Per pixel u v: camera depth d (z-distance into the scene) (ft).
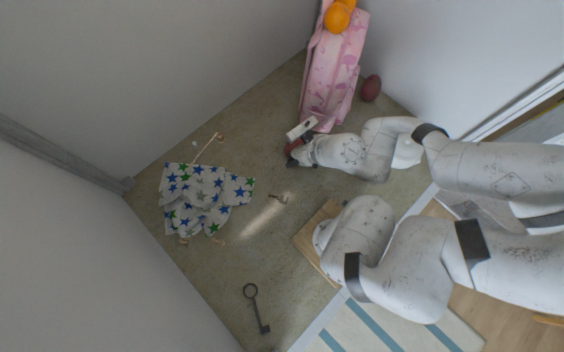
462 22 1.995
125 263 1.523
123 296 1.242
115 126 2.020
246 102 2.956
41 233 1.090
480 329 4.843
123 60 1.698
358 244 1.364
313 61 2.009
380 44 2.647
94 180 2.130
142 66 1.827
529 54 1.828
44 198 1.322
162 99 2.173
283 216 2.506
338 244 1.407
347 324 4.812
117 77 1.750
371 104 2.980
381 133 1.648
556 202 1.025
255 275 2.315
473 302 5.002
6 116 1.442
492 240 1.002
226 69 2.487
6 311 0.711
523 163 1.056
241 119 2.877
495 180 1.132
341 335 4.748
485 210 4.781
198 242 2.406
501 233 1.021
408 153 2.422
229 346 1.897
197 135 2.796
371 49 2.767
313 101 2.304
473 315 4.923
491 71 2.074
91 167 2.088
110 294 1.168
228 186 2.531
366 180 1.738
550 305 0.845
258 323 2.163
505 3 1.741
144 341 1.114
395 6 2.283
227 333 2.076
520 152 1.082
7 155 1.341
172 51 1.917
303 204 2.552
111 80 1.735
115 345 0.954
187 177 2.619
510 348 4.745
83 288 1.047
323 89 2.124
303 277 2.317
